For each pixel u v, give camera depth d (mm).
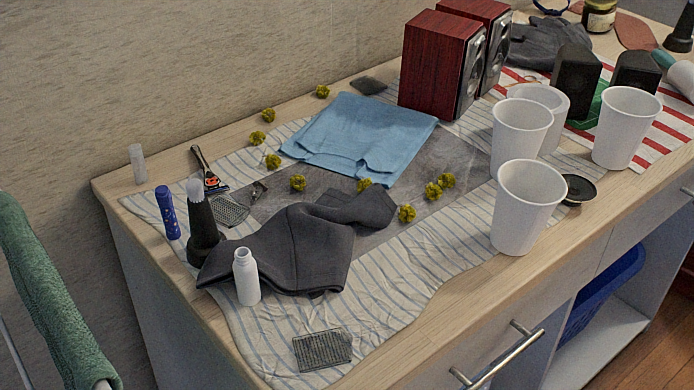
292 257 828
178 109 1014
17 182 898
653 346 1786
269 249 843
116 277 1110
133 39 902
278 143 1048
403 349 737
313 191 954
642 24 1430
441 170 1000
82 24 844
